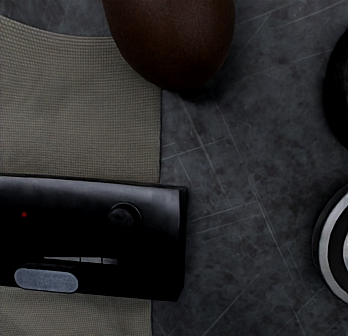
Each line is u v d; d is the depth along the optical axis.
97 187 0.175
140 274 0.191
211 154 0.193
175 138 0.191
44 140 0.193
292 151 0.191
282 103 0.182
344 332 0.230
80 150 0.194
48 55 0.176
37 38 0.174
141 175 0.197
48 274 0.183
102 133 0.190
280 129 0.187
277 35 0.170
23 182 0.175
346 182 0.195
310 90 0.179
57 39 0.174
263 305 0.225
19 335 0.241
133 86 0.181
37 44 0.175
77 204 0.178
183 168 0.196
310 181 0.196
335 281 0.197
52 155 0.196
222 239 0.210
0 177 0.174
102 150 0.194
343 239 0.189
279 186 0.198
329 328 0.229
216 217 0.206
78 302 0.229
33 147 0.195
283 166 0.194
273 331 0.232
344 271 0.196
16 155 0.197
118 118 0.187
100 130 0.190
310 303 0.223
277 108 0.183
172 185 0.196
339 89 0.165
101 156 0.195
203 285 0.222
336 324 0.228
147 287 0.194
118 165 0.196
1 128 0.191
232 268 0.217
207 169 0.196
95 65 0.177
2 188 0.176
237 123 0.187
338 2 0.164
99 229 0.183
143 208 0.178
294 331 0.231
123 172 0.197
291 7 0.166
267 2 0.165
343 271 0.196
